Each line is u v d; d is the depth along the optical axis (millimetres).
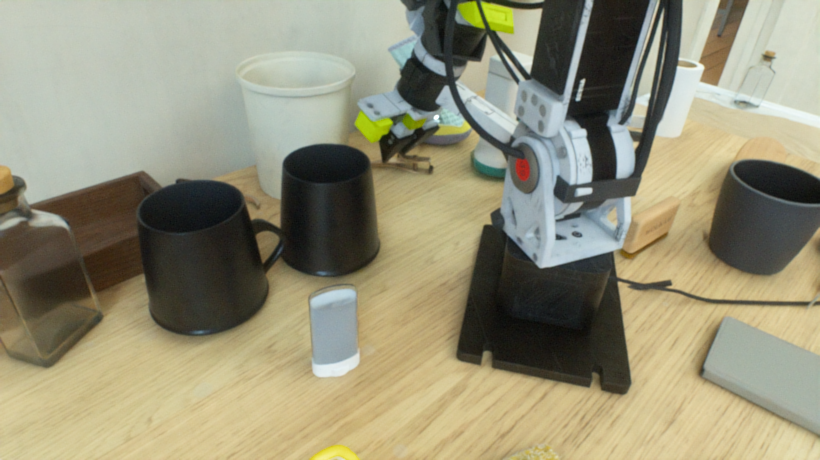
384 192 604
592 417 368
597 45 338
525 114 379
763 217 474
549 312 424
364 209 452
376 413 362
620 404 378
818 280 511
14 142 471
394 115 551
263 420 352
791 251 487
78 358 386
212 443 336
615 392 385
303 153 477
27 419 342
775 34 2132
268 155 548
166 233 358
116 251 439
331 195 427
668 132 774
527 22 940
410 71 537
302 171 488
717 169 699
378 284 472
